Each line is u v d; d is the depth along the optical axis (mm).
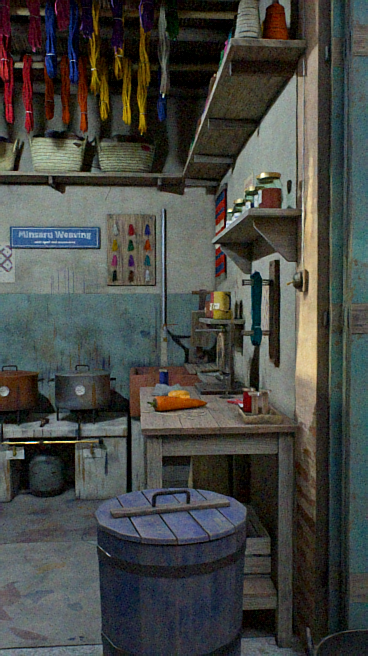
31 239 4368
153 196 4445
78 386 3931
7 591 2668
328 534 2031
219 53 3689
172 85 4160
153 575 1561
